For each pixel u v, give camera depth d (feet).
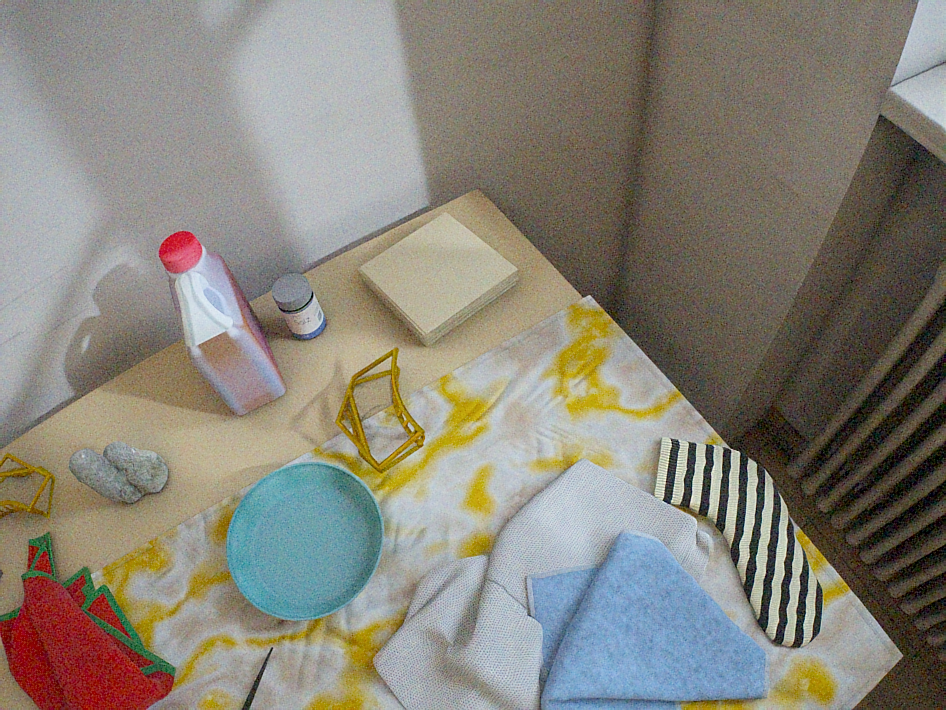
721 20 2.220
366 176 2.369
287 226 2.327
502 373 2.063
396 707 1.512
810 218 2.386
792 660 1.499
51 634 1.523
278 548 1.756
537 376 2.049
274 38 1.742
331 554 1.741
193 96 1.726
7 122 1.376
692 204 3.044
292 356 2.156
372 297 2.278
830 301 3.186
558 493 1.780
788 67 2.070
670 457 1.834
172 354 2.195
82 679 1.445
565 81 2.561
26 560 1.752
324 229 2.445
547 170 2.934
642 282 3.876
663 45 2.596
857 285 3.097
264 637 1.624
